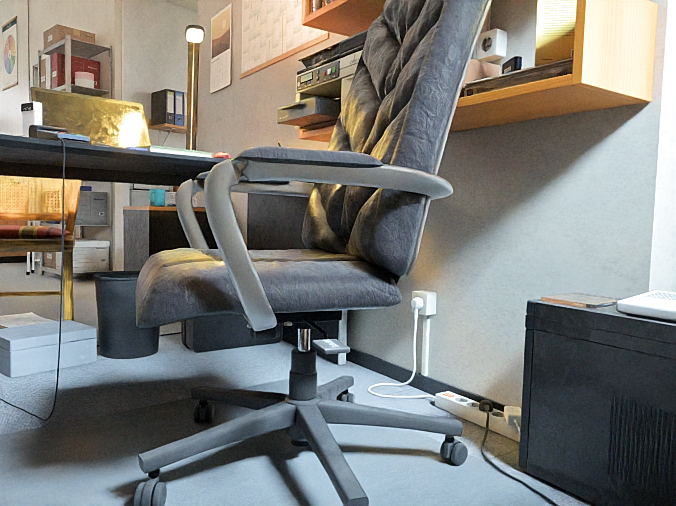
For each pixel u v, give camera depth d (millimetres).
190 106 2215
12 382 1812
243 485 1167
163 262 1037
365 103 1347
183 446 1091
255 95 2855
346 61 1650
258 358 2191
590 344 1112
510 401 1548
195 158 1588
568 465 1158
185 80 5520
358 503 929
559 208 1409
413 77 1090
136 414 1557
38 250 2202
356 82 1441
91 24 4623
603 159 1310
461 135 1681
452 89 1066
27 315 2920
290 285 993
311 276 1020
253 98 2875
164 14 5311
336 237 1329
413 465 1282
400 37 1304
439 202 1764
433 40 1077
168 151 1572
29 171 1651
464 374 1689
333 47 1733
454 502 1120
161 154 1517
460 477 1229
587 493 1124
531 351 1230
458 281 1703
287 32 2558
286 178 904
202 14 3457
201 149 3514
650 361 1015
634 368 1040
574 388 1143
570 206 1384
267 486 1166
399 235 1035
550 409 1191
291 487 1164
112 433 1420
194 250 1215
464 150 1672
